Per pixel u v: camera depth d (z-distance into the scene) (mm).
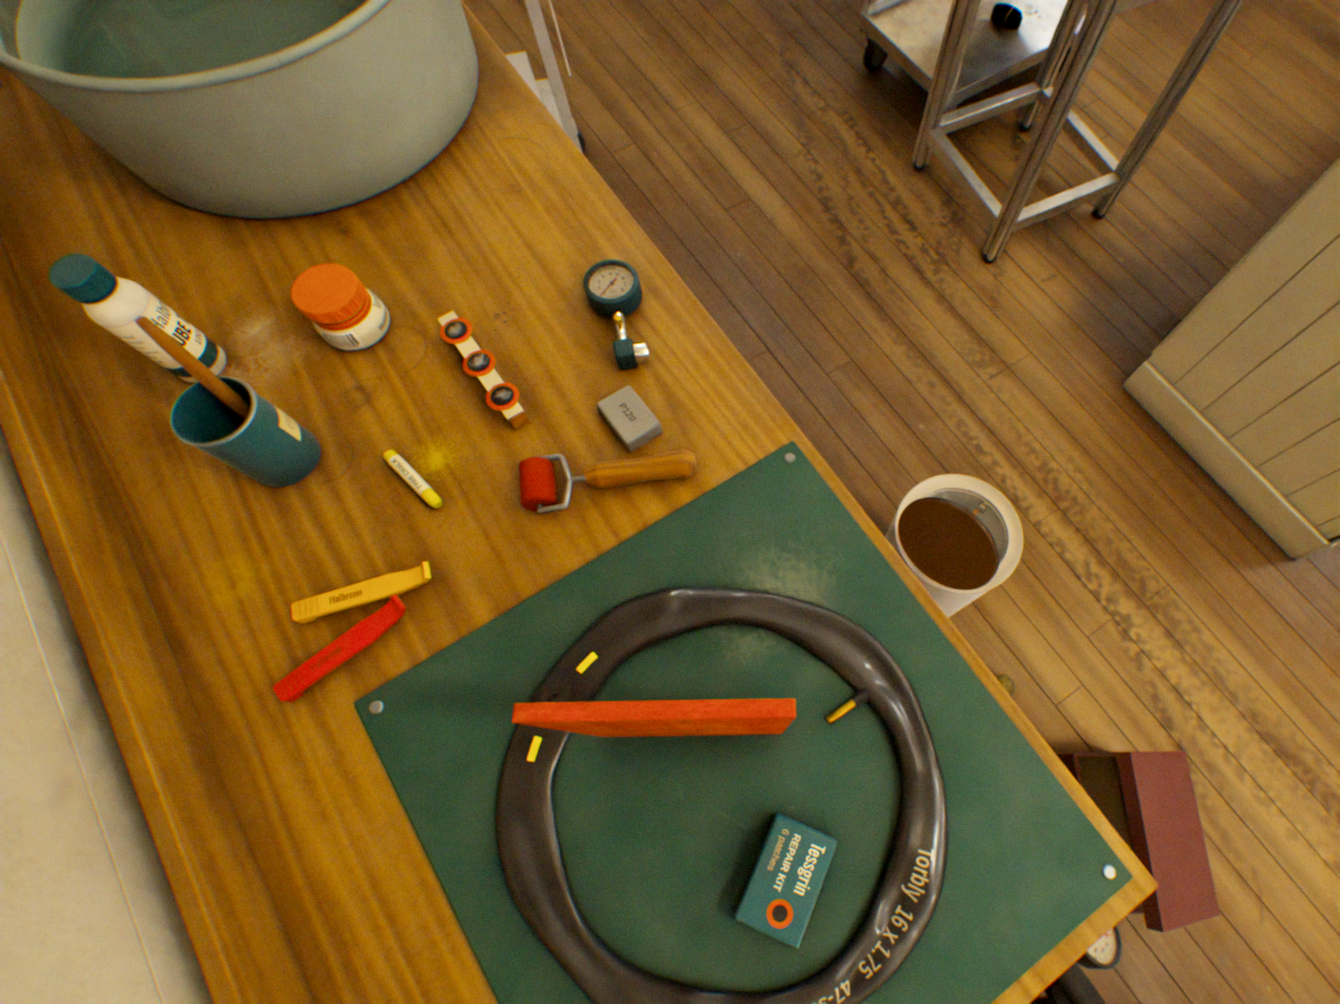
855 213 1847
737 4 2121
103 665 466
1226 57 2113
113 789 440
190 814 451
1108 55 2098
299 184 638
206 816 463
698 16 2096
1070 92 1336
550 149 719
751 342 1694
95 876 396
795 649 542
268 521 568
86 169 690
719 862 488
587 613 546
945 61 1600
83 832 405
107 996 363
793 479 593
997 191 1892
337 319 587
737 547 570
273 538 563
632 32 2062
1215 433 1528
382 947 466
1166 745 1393
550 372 626
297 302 580
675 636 542
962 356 1701
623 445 603
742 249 1793
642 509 583
